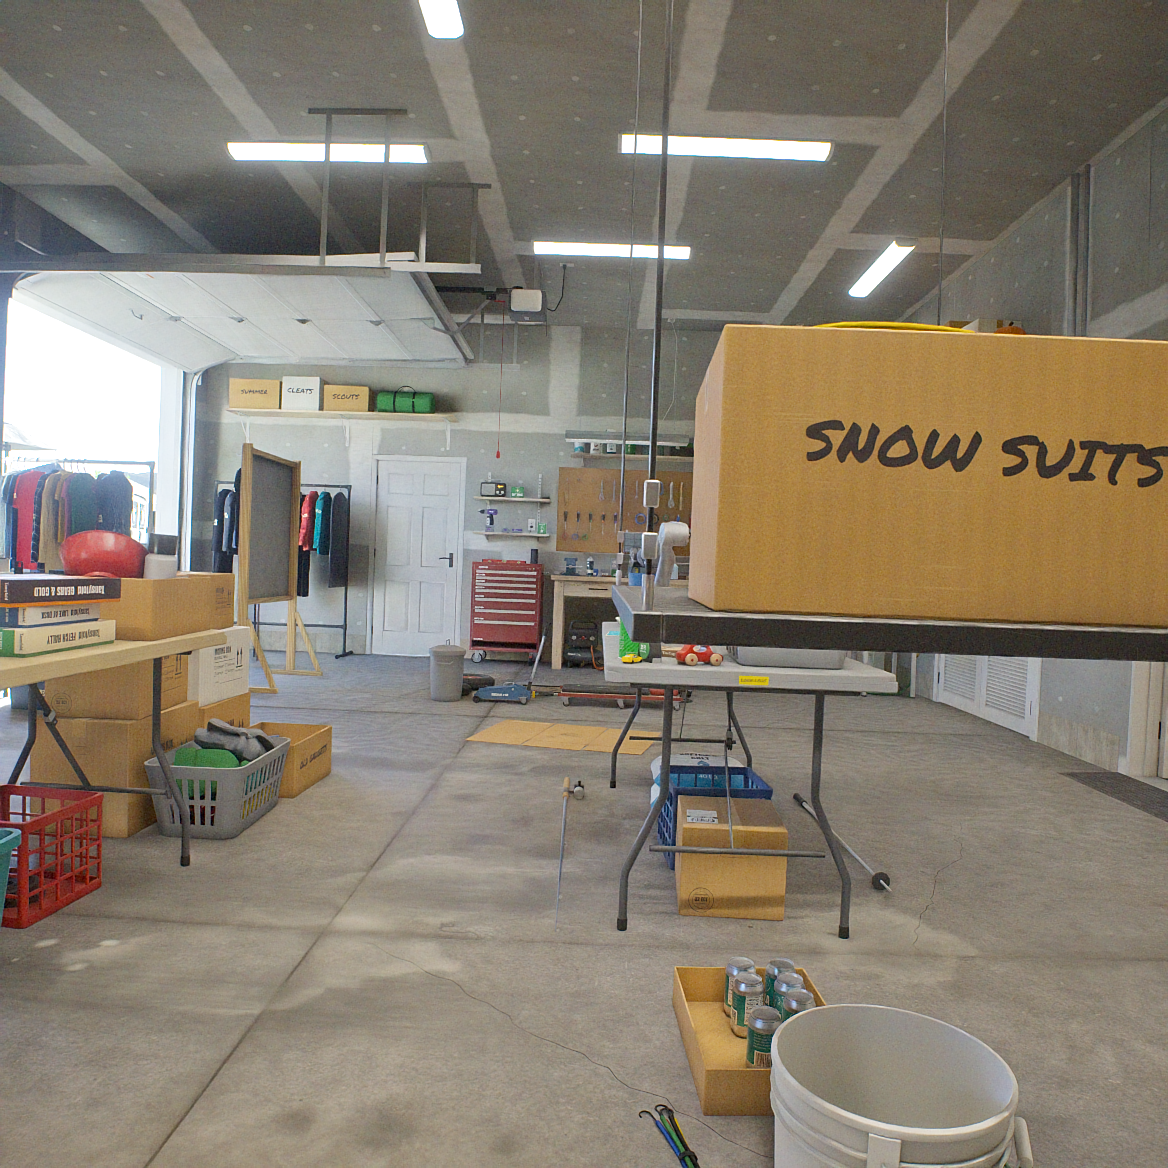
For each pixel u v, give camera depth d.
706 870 2.513
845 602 0.915
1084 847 3.284
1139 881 2.910
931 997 2.060
